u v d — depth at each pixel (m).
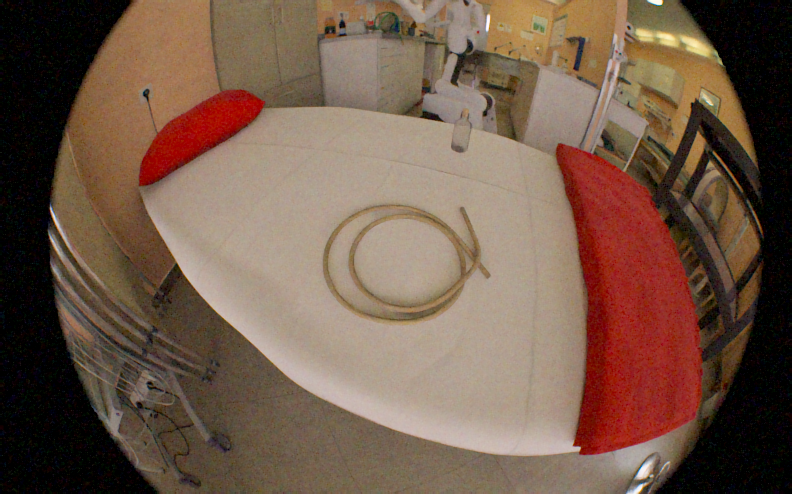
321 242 0.295
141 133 0.402
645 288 0.205
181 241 0.273
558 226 0.339
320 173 0.410
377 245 0.297
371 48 1.223
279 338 0.198
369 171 0.415
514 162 0.479
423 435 0.159
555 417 0.143
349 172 0.412
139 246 0.526
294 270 0.263
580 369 0.178
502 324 0.226
